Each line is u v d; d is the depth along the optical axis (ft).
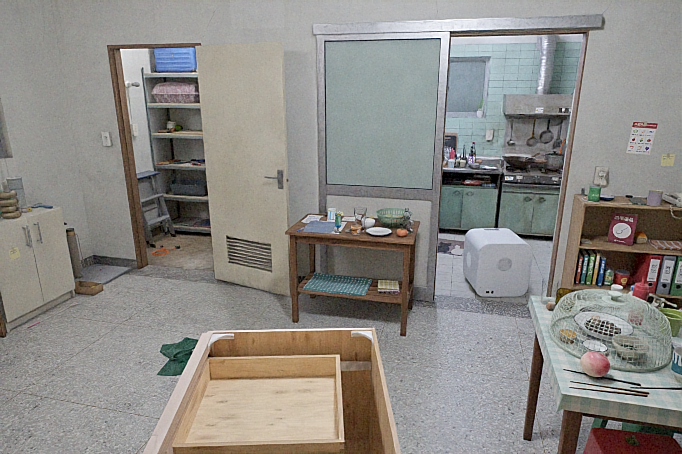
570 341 5.784
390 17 10.874
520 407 8.387
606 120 10.382
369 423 5.691
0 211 11.211
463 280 13.922
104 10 12.575
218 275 13.804
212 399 4.874
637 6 9.657
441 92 10.913
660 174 10.422
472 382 9.096
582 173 10.808
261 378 5.226
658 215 10.590
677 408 4.634
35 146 12.754
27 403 8.480
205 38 12.106
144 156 17.172
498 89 17.845
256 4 11.543
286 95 12.006
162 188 18.354
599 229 10.983
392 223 10.762
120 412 8.245
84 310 12.019
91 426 7.905
